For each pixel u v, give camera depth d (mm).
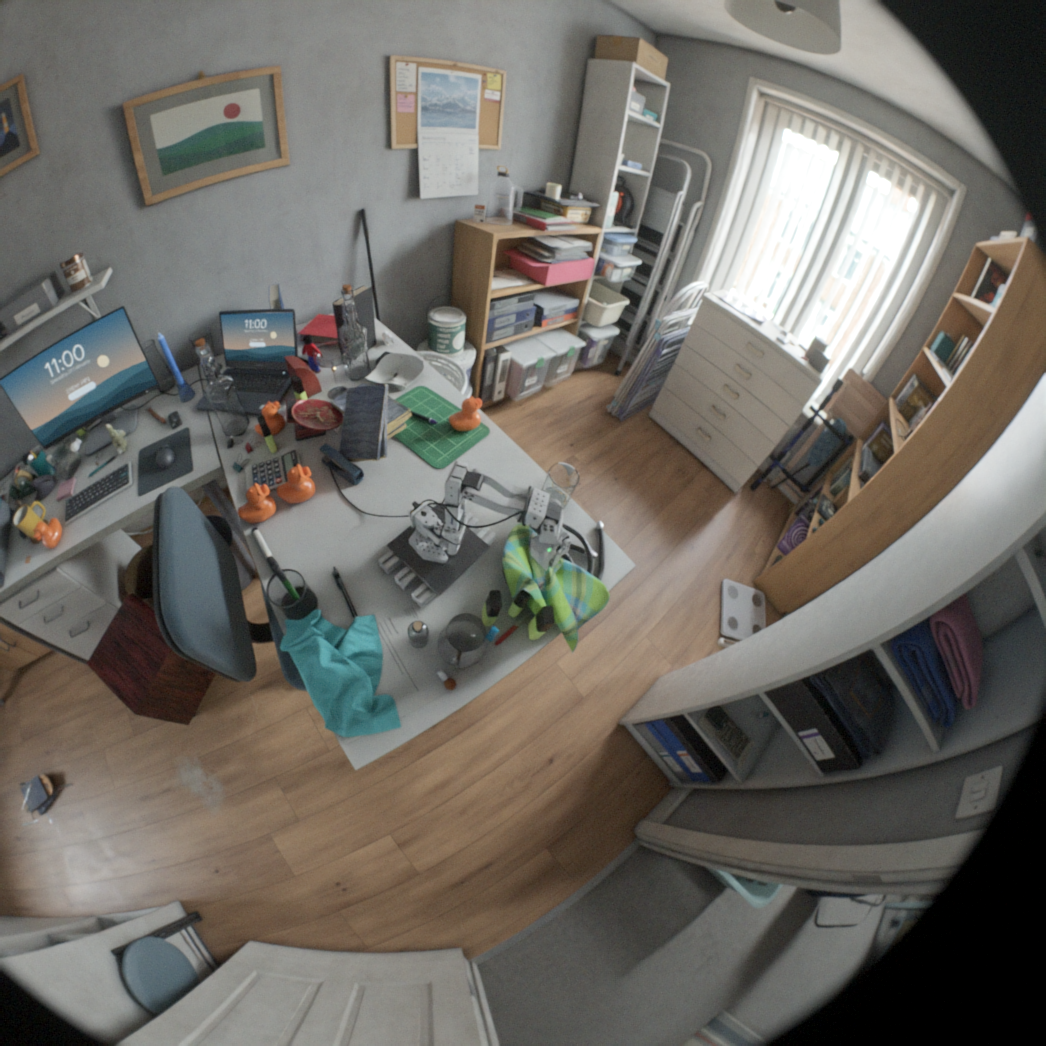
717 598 1463
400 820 962
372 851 880
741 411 1622
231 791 962
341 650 662
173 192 814
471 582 783
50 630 890
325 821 939
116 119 523
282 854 836
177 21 380
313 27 612
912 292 713
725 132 1122
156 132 634
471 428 1044
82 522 826
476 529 866
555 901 736
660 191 1573
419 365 1190
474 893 780
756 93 820
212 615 668
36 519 755
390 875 824
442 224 1505
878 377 1050
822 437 1448
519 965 562
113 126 534
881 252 790
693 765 834
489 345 1841
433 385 1193
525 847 889
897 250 696
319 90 817
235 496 907
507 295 1728
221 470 980
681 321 1991
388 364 1208
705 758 794
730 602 1419
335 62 754
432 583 742
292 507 892
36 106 303
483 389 2031
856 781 301
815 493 1508
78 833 651
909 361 841
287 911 685
